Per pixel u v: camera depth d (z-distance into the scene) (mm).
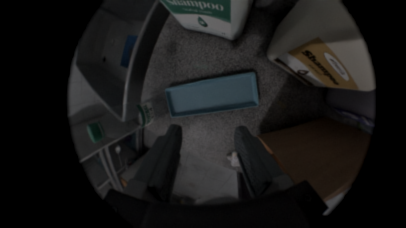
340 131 149
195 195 1604
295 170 102
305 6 78
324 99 246
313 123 239
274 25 225
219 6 117
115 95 432
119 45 606
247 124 283
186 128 301
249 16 227
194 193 1589
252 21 229
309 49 107
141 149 1359
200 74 268
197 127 297
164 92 286
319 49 92
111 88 462
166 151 59
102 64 658
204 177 1451
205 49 255
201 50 256
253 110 274
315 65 130
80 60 375
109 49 621
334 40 61
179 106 284
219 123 289
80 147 345
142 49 292
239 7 113
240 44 245
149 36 291
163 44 260
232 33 200
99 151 520
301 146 154
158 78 280
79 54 339
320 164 93
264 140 217
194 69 267
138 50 273
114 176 716
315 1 55
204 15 153
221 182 1446
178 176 1483
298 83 249
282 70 247
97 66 589
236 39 244
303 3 84
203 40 251
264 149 70
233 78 257
